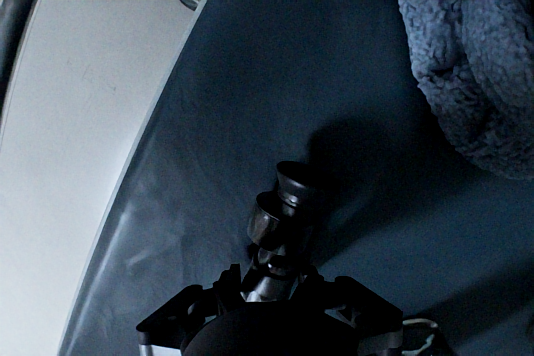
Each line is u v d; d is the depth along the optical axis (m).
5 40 0.117
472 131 0.155
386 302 0.144
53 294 1.296
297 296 0.150
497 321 0.251
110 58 0.898
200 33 0.187
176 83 0.199
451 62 0.161
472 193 0.208
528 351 0.268
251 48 0.185
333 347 0.084
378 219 0.221
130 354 0.300
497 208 0.210
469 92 0.148
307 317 0.097
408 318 0.254
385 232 0.224
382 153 0.203
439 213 0.215
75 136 1.001
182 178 0.221
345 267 0.238
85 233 1.146
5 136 1.022
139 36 0.869
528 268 0.228
